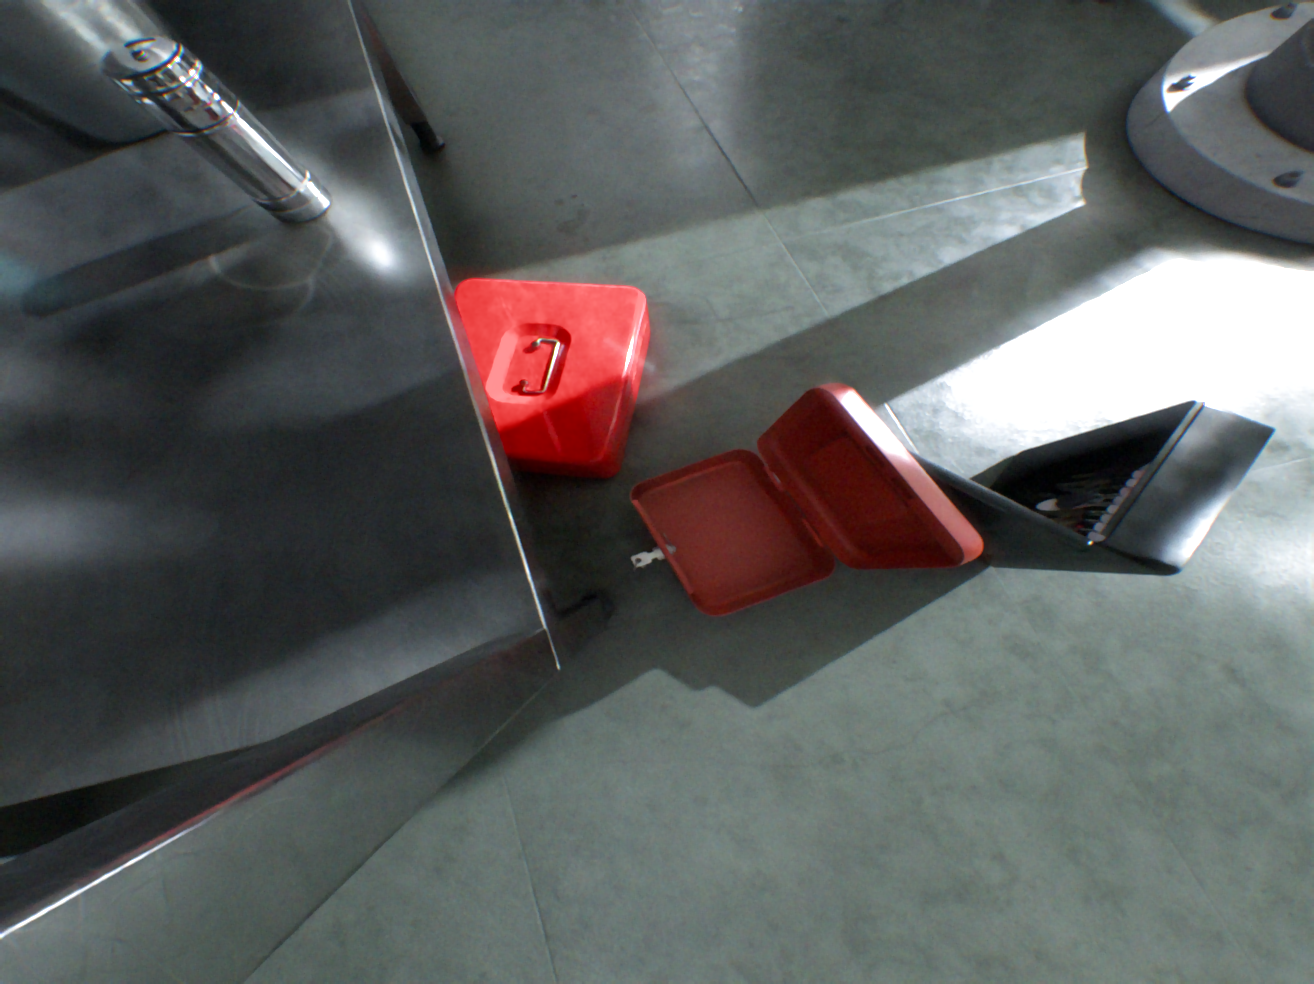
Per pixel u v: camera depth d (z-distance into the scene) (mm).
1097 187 567
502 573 260
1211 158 513
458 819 408
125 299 343
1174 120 532
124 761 243
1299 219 502
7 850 382
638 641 443
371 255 339
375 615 257
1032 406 487
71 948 54
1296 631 406
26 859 69
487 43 738
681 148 637
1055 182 574
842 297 545
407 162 390
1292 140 509
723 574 455
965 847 376
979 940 358
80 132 381
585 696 431
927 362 511
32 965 51
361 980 377
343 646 253
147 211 370
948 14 682
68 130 379
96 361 327
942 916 364
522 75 708
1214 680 399
